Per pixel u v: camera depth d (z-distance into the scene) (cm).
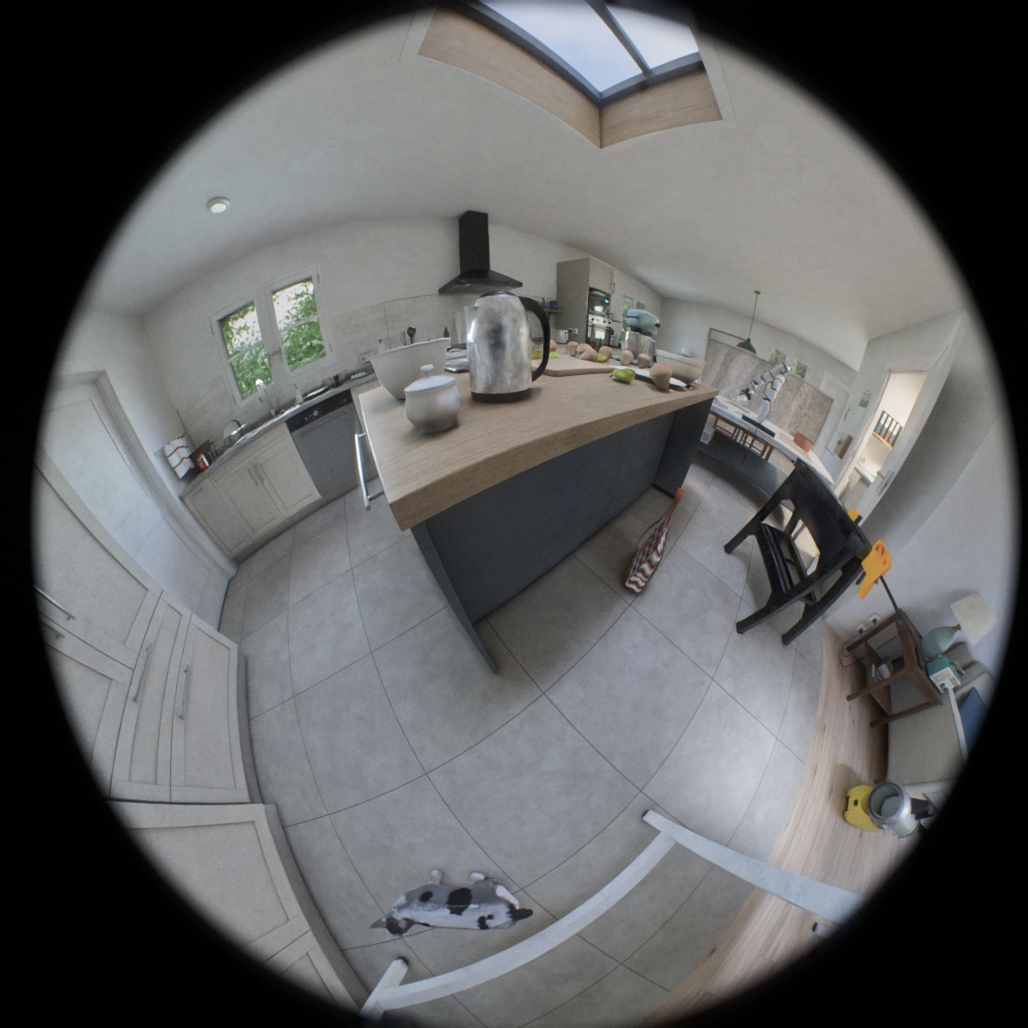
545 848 32.2
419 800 43.2
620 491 131.3
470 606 89.1
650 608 103.2
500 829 38.3
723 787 34.4
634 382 63.7
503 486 66.1
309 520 151.6
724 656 78.2
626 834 32.5
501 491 66.7
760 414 120.7
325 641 84.6
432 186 55.3
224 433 77.4
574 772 55.0
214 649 36.5
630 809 40.3
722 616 93.7
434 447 27.4
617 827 35.6
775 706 50.1
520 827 39.2
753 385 131.1
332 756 46.1
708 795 34.6
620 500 139.5
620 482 124.0
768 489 144.9
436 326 185.8
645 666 83.1
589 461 89.8
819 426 113.5
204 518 67.7
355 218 58.8
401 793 43.7
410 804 41.1
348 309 119.3
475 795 48.2
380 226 80.1
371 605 103.6
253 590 95.0
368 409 47.8
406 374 41.7
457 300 179.4
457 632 97.4
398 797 42.1
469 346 34.6
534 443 28.3
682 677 76.3
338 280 94.5
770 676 62.2
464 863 25.7
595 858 26.9
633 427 100.5
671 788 42.6
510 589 103.7
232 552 97.6
